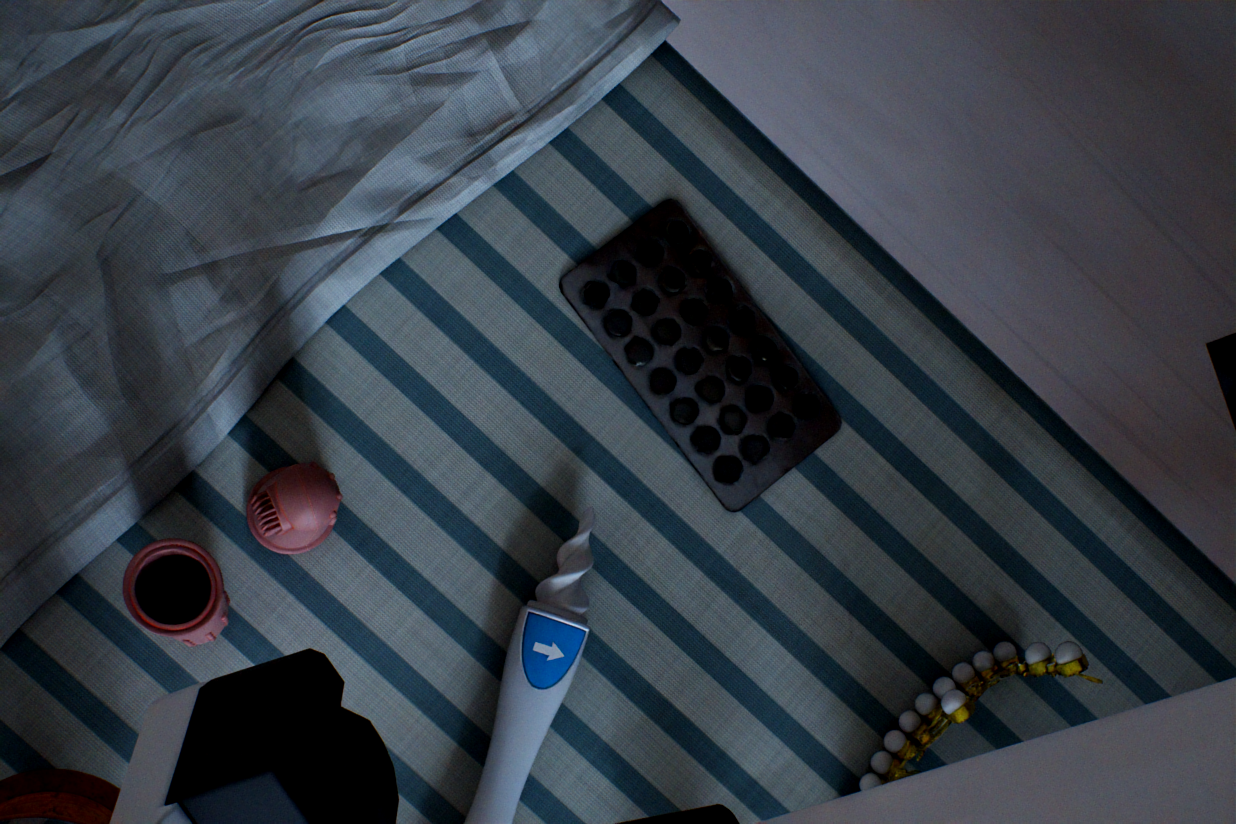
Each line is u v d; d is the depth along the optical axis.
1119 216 0.984
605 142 0.676
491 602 0.652
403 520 0.649
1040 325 1.139
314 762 0.173
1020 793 0.117
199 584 0.626
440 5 0.665
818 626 0.674
